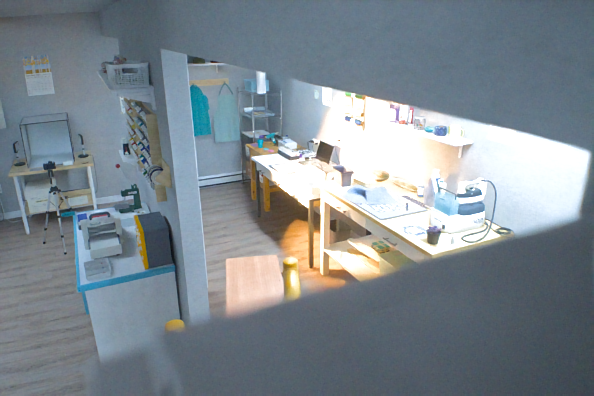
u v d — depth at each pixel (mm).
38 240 5123
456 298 167
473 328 151
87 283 2614
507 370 132
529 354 138
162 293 2845
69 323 3682
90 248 2835
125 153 3771
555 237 212
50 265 4583
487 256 196
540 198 2848
